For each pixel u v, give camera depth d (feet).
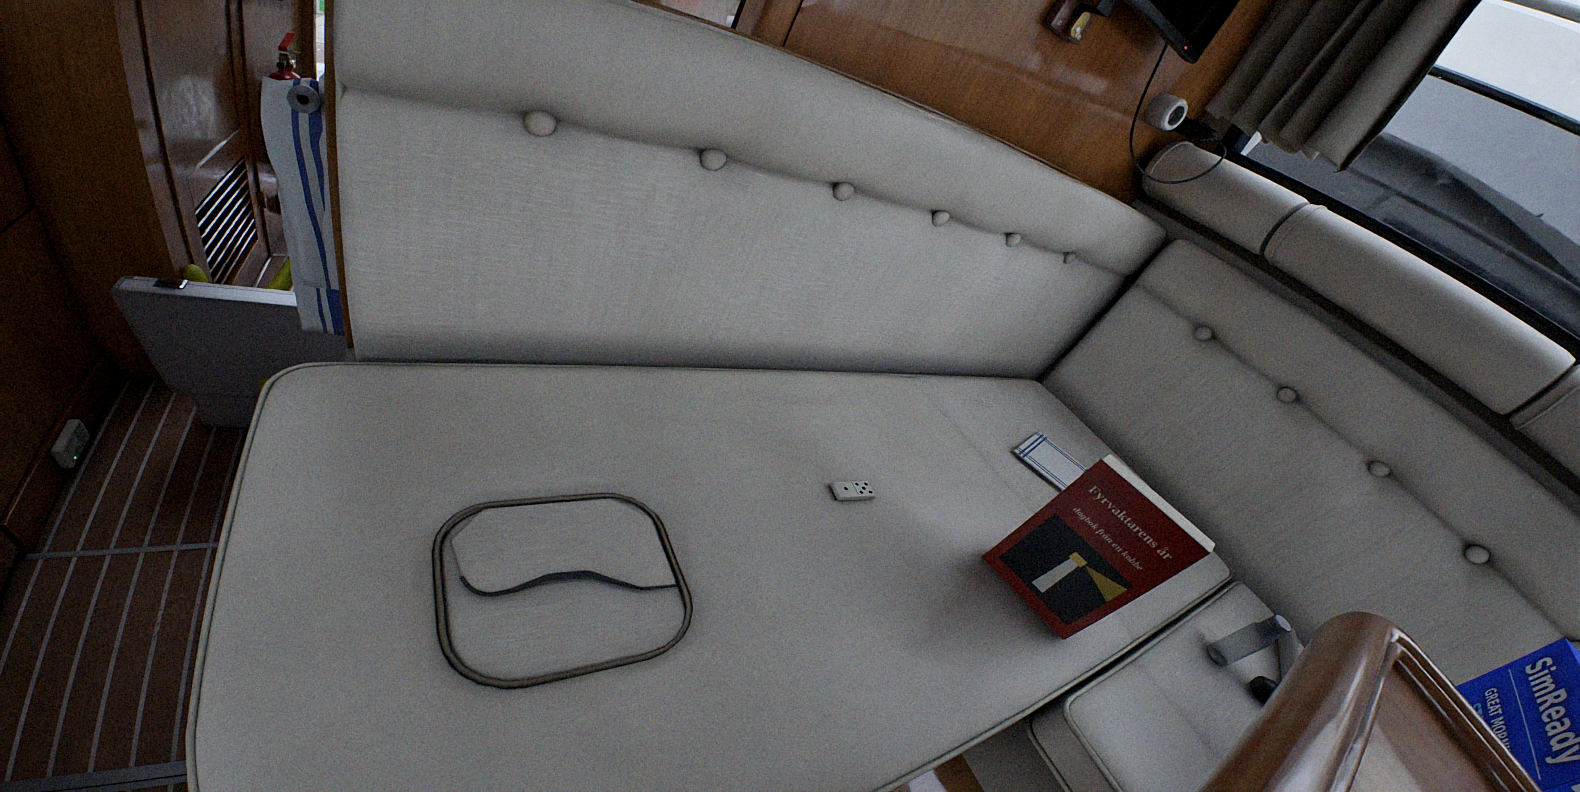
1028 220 2.441
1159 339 3.008
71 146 2.198
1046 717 1.614
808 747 1.199
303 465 1.291
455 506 1.404
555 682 1.164
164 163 2.673
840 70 1.913
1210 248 2.898
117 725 1.943
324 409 1.442
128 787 1.791
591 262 1.781
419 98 1.261
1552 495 1.578
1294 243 2.322
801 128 1.674
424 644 1.101
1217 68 2.582
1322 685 0.713
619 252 1.798
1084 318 3.389
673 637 1.371
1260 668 1.989
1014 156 2.164
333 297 2.095
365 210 1.378
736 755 1.129
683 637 1.368
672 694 1.196
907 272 2.416
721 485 1.767
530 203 1.559
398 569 1.199
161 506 2.801
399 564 1.209
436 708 1.005
